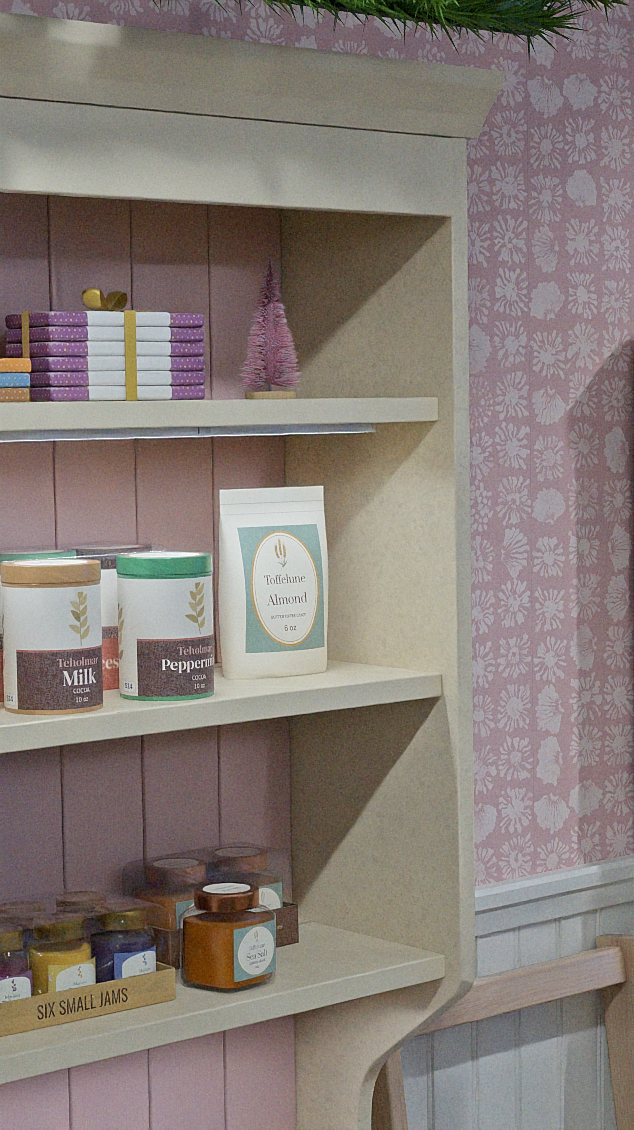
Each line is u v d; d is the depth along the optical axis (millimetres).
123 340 1897
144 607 1882
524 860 2479
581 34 2483
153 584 1878
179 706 1865
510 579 2447
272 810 2216
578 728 2526
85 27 1706
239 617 2023
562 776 2513
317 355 2164
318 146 1910
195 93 1808
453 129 1999
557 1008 2521
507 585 2444
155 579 1878
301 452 2191
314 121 1898
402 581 2091
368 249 2100
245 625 2024
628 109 2537
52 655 1807
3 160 1709
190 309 2125
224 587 2030
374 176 1952
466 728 2052
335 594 2164
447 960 2073
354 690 1989
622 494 2557
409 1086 2377
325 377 2157
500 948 2456
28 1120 2045
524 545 2458
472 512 2405
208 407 1871
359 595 2138
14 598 1813
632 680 2582
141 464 2096
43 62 1704
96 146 1764
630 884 2574
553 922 2509
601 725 2551
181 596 1882
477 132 2019
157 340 1917
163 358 1920
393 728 2112
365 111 1926
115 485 2078
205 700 1886
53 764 2047
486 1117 2453
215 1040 2182
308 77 1862
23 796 2027
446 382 2031
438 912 2079
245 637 2025
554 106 2460
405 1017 2122
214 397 2148
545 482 2476
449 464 2034
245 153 1859
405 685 2028
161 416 1840
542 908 2484
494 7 1806
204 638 1899
